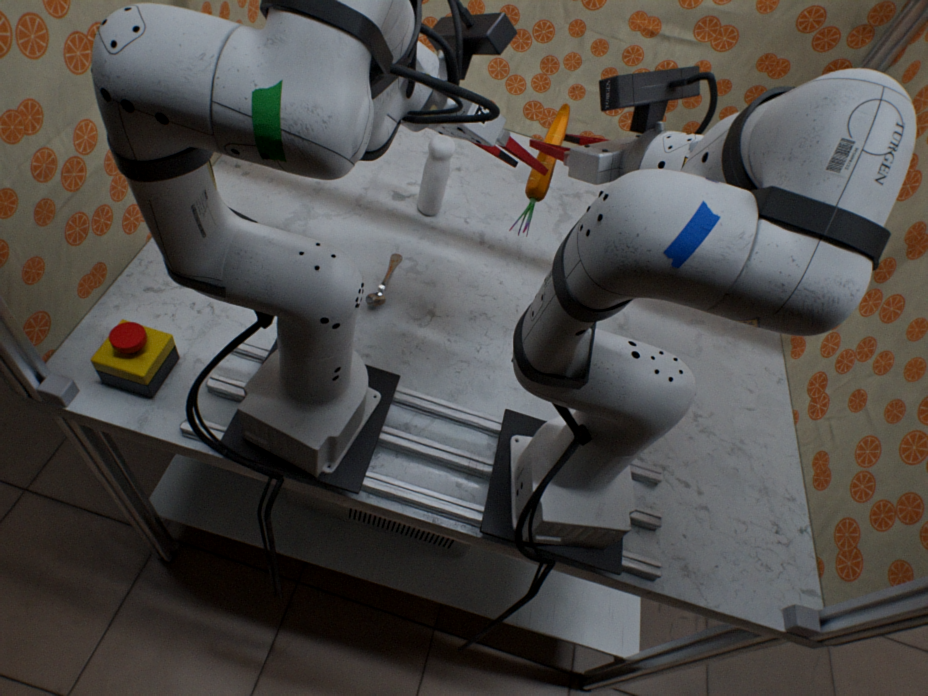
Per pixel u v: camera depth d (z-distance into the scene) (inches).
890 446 28.40
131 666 46.07
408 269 37.45
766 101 17.45
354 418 26.83
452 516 28.09
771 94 16.62
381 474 28.94
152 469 55.35
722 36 39.89
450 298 36.70
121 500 39.55
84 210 28.21
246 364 31.08
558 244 41.77
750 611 28.54
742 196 13.62
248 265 19.93
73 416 28.22
